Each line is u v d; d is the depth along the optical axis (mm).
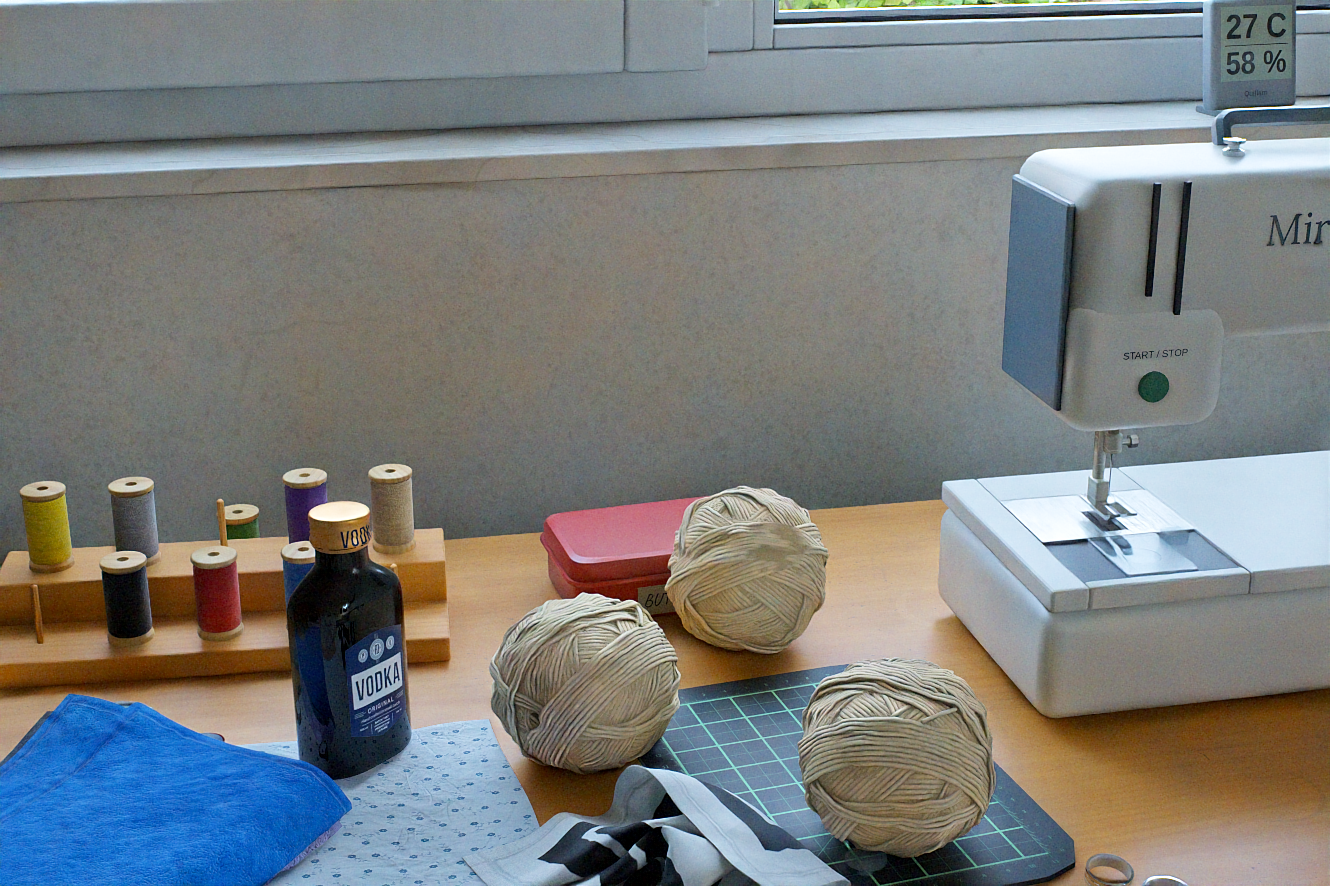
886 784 855
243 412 1394
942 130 1430
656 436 1470
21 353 1345
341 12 1377
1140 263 974
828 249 1449
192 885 837
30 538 1122
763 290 1449
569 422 1451
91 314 1347
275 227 1354
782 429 1490
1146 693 1020
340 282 1377
